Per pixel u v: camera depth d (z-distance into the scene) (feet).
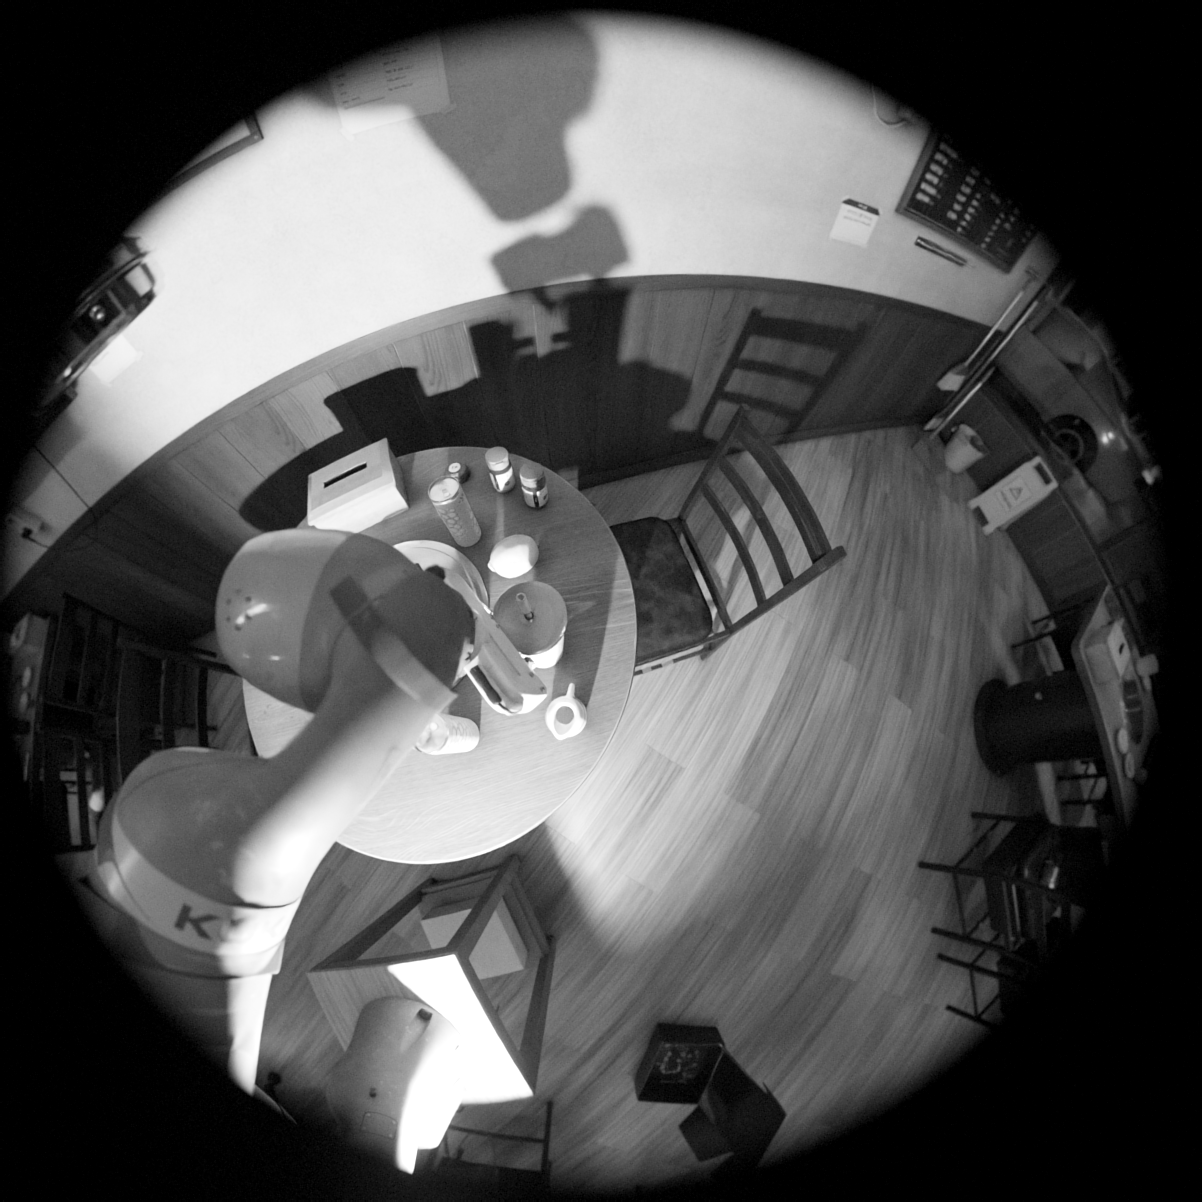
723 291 2.896
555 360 3.244
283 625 0.527
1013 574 5.021
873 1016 2.442
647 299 2.847
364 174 1.205
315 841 0.479
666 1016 2.797
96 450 1.514
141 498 2.191
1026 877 1.865
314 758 0.463
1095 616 2.130
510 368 3.160
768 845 3.605
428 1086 0.892
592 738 1.900
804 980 2.850
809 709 4.210
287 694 0.560
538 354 3.129
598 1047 2.630
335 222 1.403
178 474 2.298
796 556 5.032
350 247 1.608
